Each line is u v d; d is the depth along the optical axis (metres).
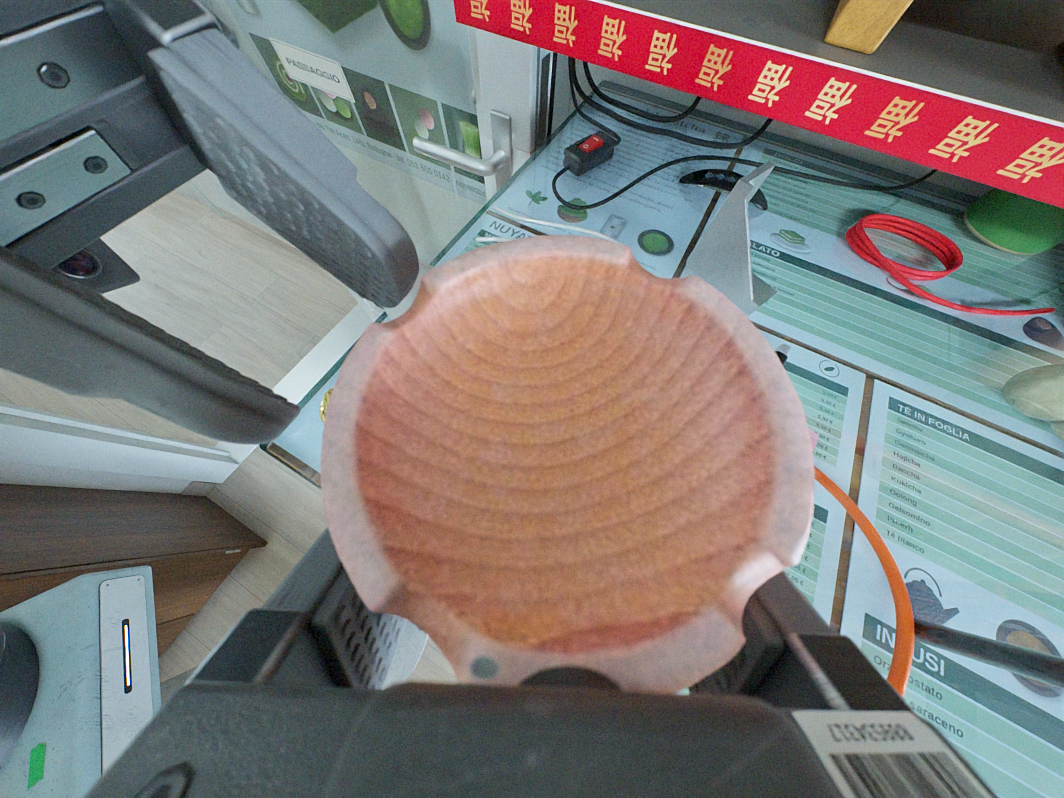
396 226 0.070
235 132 0.056
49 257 0.068
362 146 0.750
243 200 0.078
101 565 0.671
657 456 0.059
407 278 0.079
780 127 0.374
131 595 0.406
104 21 0.051
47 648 0.345
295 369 1.390
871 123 0.161
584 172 0.328
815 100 0.164
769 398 0.051
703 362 0.061
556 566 0.051
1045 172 0.147
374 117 0.661
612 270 0.065
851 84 0.154
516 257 0.064
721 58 0.168
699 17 0.166
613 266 0.065
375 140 0.713
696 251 0.267
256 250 1.663
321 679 0.053
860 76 0.151
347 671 0.056
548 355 0.069
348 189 0.064
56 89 0.052
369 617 0.062
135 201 0.074
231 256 1.642
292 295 1.554
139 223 1.718
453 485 0.057
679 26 0.166
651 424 0.062
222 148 0.063
